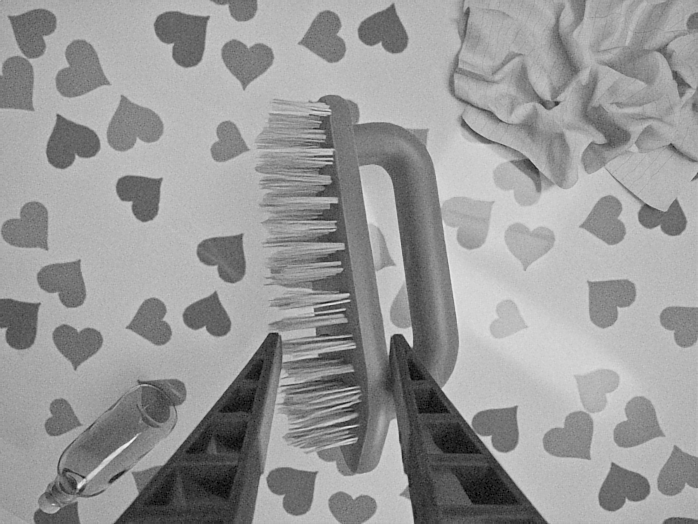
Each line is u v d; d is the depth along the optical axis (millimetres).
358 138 199
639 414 316
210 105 300
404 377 156
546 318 311
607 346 313
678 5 281
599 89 262
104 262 308
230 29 297
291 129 183
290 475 319
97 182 304
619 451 318
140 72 299
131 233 307
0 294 310
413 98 300
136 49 298
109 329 311
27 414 316
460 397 315
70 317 311
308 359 208
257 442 134
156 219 306
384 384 167
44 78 299
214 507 109
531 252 308
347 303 177
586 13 291
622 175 300
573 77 269
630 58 268
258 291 310
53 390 315
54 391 315
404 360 165
